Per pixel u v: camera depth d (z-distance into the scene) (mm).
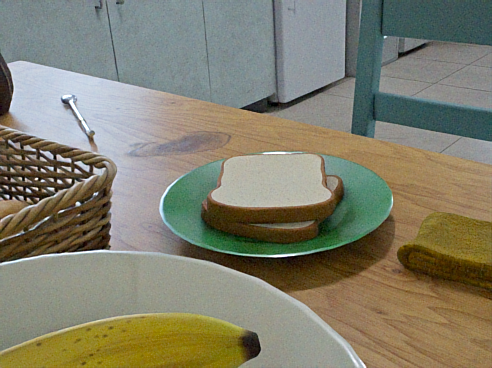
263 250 423
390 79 3413
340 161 545
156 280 293
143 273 295
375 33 887
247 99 2823
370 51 900
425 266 411
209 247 424
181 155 634
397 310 380
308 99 3183
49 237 399
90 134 682
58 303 296
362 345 353
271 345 255
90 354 193
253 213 450
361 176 519
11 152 520
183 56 2449
